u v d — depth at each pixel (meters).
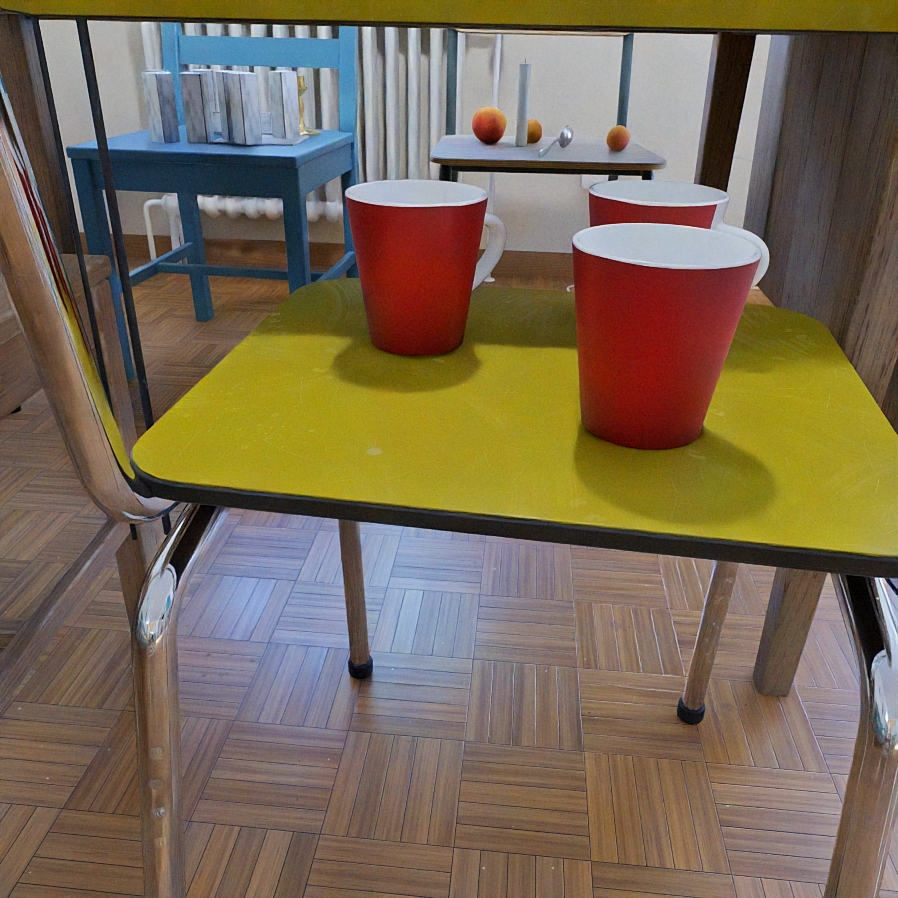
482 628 0.966
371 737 0.813
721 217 0.508
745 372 0.510
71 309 0.304
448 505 0.359
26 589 1.015
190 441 0.409
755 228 1.339
